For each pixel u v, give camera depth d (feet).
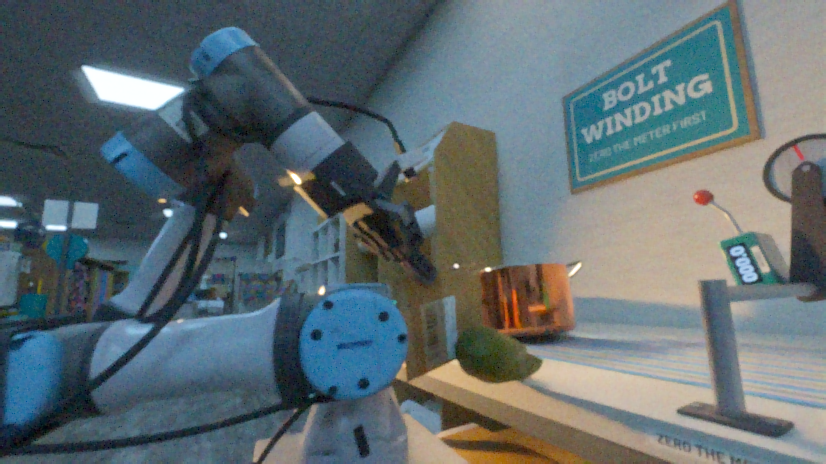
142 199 21.447
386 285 1.490
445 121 6.996
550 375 1.571
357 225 1.271
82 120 11.984
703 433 0.921
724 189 3.047
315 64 9.437
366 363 0.946
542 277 2.497
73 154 14.683
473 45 6.333
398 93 9.008
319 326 0.935
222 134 1.013
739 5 3.031
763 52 2.876
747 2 2.985
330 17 7.858
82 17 7.668
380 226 1.204
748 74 2.924
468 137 5.359
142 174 0.952
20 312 4.590
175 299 0.969
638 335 2.767
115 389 0.884
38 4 7.299
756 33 2.922
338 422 1.277
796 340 2.337
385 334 0.968
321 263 10.373
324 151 1.117
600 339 2.608
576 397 1.244
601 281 3.970
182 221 1.264
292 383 0.933
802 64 2.676
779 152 1.703
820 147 1.548
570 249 4.343
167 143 0.965
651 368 1.631
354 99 11.178
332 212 1.158
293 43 8.632
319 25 8.083
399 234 1.152
